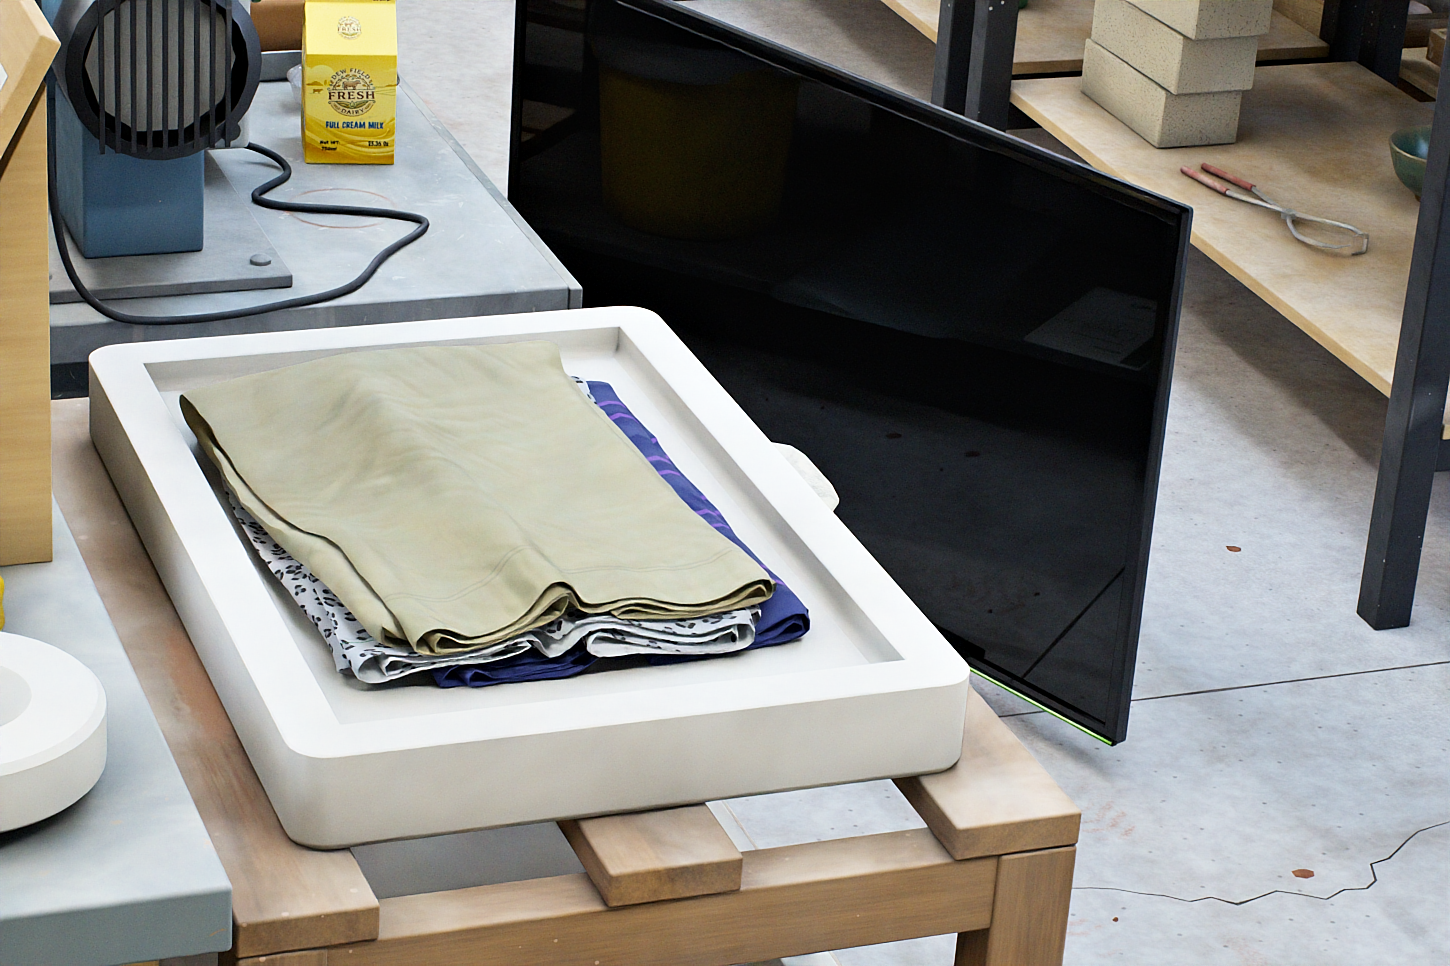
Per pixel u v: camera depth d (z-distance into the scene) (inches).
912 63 220.80
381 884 84.66
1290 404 175.64
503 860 86.02
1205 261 192.85
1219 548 160.07
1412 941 130.64
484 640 72.01
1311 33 218.30
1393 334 159.22
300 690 70.11
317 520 76.11
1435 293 147.14
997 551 141.16
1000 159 135.88
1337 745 143.94
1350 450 170.99
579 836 70.45
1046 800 72.51
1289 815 138.50
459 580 73.74
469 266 118.52
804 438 148.15
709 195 148.94
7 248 73.35
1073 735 143.25
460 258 119.12
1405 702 147.73
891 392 143.53
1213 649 150.97
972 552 142.24
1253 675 149.04
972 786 72.83
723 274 149.48
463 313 116.58
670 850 69.74
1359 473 168.60
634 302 154.30
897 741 72.32
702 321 151.22
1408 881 134.53
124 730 70.21
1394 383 150.18
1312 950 129.62
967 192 137.62
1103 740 138.98
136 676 74.73
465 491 75.74
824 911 71.07
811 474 85.31
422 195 124.29
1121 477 135.14
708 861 69.50
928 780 72.93
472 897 69.20
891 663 72.79
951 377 140.73
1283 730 144.80
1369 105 188.67
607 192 153.88
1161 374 132.24
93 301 111.51
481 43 218.78
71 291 113.23
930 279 140.29
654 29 149.02
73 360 112.52
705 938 70.32
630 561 75.30
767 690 71.38
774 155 145.34
